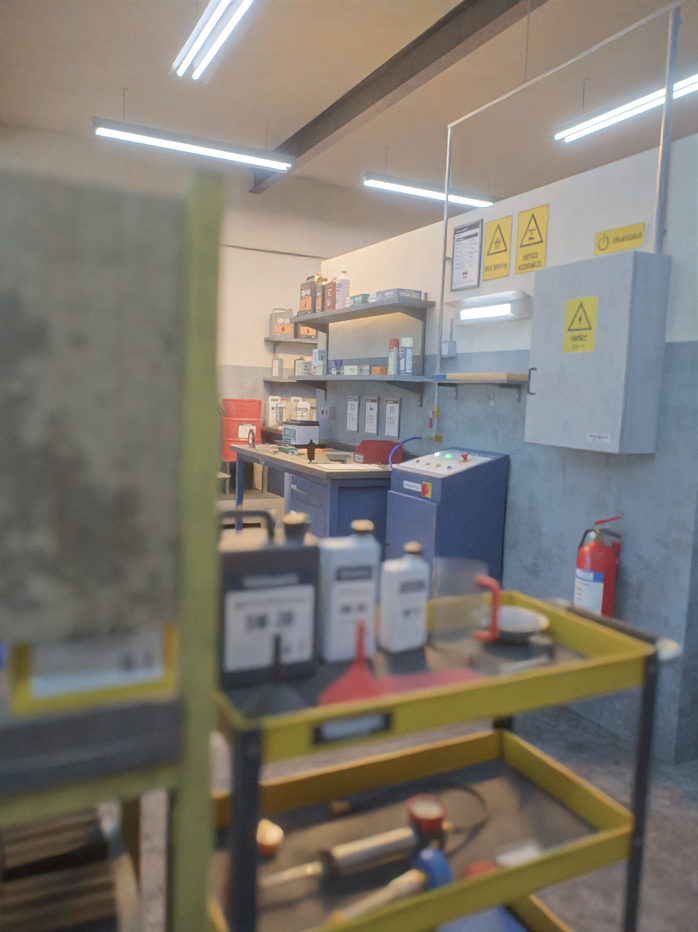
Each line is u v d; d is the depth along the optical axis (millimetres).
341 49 4459
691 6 3826
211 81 5001
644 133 5650
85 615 843
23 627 813
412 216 7847
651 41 4212
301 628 1207
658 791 2375
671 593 2545
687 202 2472
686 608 2491
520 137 5842
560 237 3018
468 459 3338
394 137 5954
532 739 2703
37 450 801
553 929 1483
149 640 927
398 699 1012
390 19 4079
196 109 5518
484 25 3693
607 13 3927
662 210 2534
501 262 3360
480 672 1276
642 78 4696
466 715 1076
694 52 4323
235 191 6938
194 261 817
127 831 1305
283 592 1185
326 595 1280
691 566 2476
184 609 859
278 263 7210
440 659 1331
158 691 940
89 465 827
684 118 5324
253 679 1177
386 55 4515
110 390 829
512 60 4516
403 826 1345
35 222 776
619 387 2507
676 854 2045
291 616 1196
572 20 4013
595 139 5821
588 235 2878
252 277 7103
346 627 1294
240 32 3628
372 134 5905
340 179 7191
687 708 2546
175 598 890
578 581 2715
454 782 1505
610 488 2789
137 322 835
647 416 2558
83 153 6297
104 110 5611
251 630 1166
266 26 4212
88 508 832
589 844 1229
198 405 836
